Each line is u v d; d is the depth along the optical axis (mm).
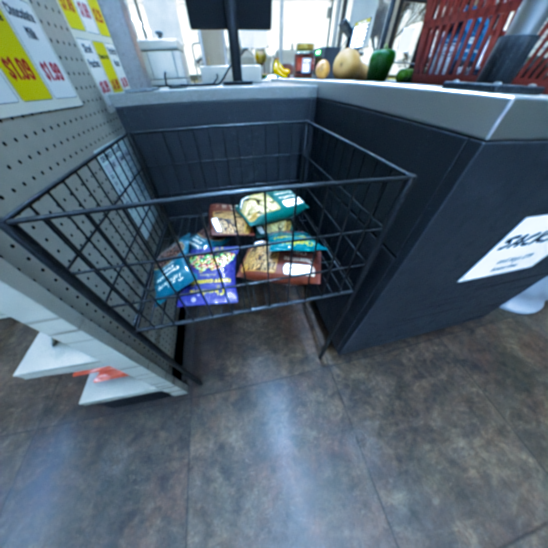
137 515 538
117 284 476
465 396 744
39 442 646
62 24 393
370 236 459
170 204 737
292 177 763
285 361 853
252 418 710
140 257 607
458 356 853
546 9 181
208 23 551
